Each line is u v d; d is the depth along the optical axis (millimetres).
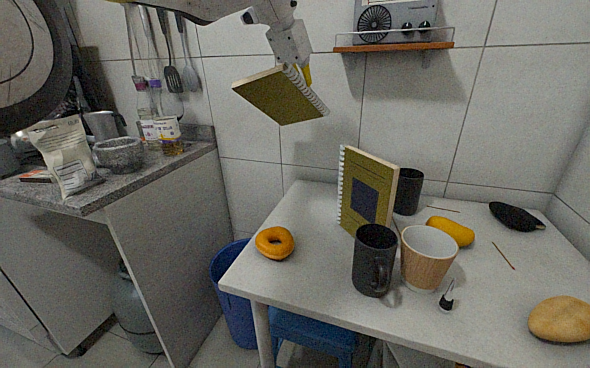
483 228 683
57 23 124
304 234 680
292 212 779
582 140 653
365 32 623
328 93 824
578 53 594
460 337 421
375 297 496
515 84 657
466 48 660
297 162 974
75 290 1028
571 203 663
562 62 610
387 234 497
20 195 663
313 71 810
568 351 397
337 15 722
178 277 939
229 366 1054
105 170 797
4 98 108
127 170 763
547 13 583
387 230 494
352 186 615
